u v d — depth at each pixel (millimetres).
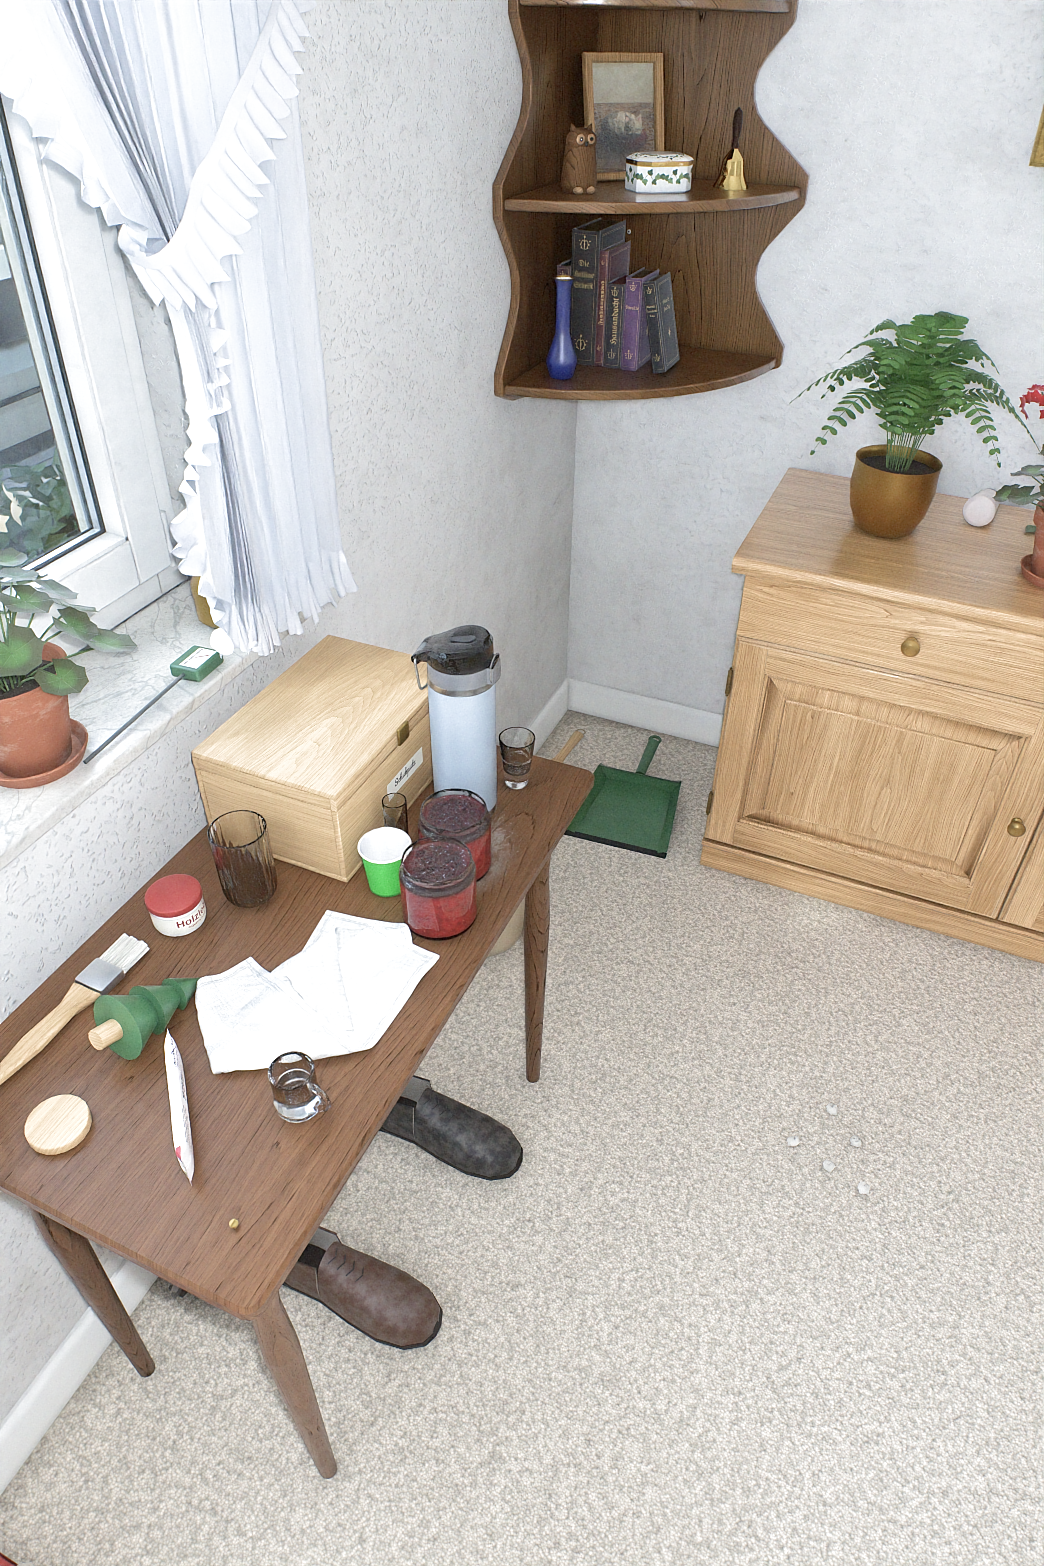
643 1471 1269
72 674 991
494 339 1715
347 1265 1400
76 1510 1221
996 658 1625
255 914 1146
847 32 1584
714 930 2029
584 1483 1258
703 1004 1880
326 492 1292
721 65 1671
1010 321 1735
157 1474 1257
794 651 1777
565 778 1347
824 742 1856
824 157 1706
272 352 1109
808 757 1889
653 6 1437
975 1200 1566
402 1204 1563
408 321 1444
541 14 1515
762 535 1768
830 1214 1551
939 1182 1592
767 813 2011
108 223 872
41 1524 1206
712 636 2360
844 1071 1762
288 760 1151
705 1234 1526
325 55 1117
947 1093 1725
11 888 1025
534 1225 1538
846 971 1944
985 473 1902
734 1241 1517
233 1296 805
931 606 1601
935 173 1652
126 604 1349
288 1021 1007
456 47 1358
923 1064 1773
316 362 1269
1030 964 1958
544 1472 1268
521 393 1760
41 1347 1262
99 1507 1224
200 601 1312
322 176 1175
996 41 1510
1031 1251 1498
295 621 1286
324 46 1111
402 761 1239
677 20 1657
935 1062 1776
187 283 939
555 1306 1439
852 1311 1431
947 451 1908
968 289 1733
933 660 1673
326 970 1068
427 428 1583
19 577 1019
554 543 2261
